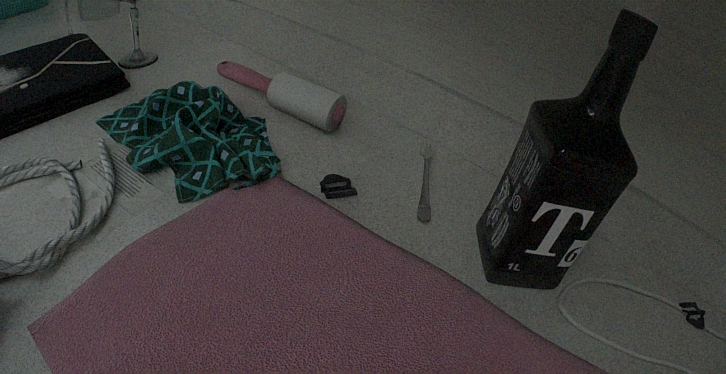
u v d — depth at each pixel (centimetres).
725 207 37.0
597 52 39.6
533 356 32.2
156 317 28.4
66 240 29.8
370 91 58.7
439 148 55.5
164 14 79.8
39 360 22.8
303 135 51.9
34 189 35.1
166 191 39.5
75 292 27.6
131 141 43.1
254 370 27.3
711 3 29.8
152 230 34.7
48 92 43.6
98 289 28.5
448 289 36.5
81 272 29.7
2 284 26.1
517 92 47.7
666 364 32.8
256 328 30.0
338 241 38.5
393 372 29.4
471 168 53.3
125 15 77.2
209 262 33.7
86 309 26.8
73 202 34.1
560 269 36.7
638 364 33.1
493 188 50.8
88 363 23.7
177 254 33.4
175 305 29.7
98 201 36.2
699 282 40.8
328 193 42.9
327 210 41.5
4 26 66.4
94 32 68.2
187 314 29.4
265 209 39.9
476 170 53.2
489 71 48.6
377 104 59.1
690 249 40.2
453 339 32.5
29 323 24.6
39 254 27.8
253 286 32.9
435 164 52.4
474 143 52.6
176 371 25.6
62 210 34.1
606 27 37.7
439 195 47.6
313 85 52.0
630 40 24.7
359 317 32.7
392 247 39.2
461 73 50.9
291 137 51.0
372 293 34.8
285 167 46.3
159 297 29.8
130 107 49.6
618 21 25.4
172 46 66.9
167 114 48.9
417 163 51.8
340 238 38.9
